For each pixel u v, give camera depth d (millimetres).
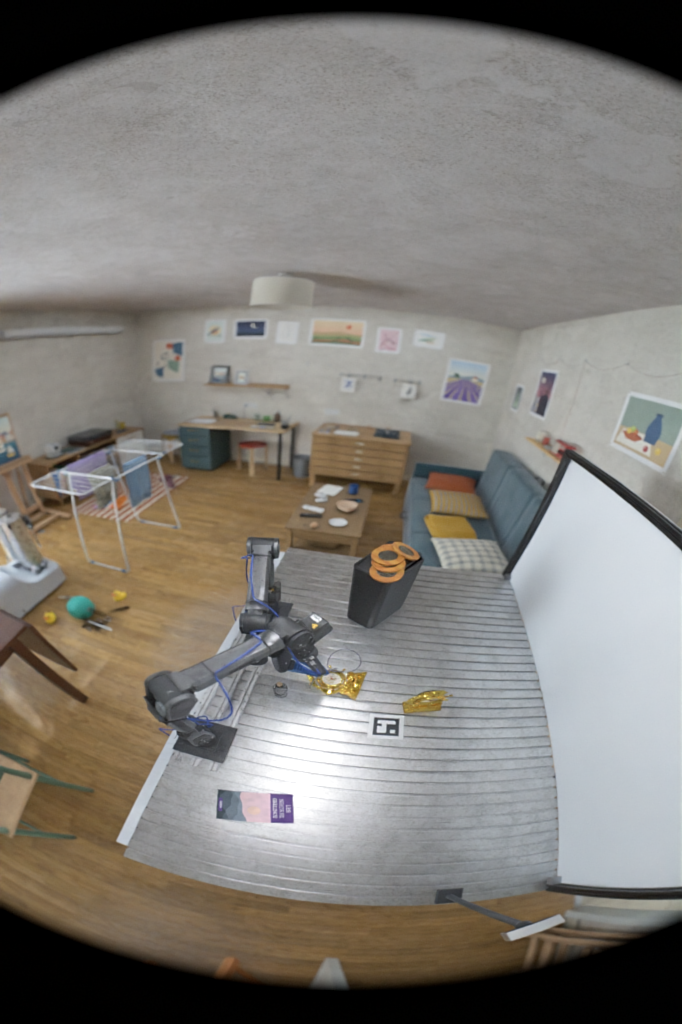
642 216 377
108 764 840
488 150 296
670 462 1137
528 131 184
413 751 694
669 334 1050
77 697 1093
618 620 699
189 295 2505
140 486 2243
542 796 498
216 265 1525
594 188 335
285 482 3986
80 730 967
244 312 3387
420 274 1613
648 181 213
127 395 3914
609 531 858
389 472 3708
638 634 604
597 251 722
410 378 3680
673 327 1008
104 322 2948
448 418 3897
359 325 3381
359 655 1040
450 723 790
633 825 211
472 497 2790
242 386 3842
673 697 402
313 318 3379
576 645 835
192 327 3529
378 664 1013
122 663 1448
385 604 1104
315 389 3885
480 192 523
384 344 3482
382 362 3610
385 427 4062
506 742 709
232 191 582
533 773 585
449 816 471
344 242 1143
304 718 785
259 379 3876
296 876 267
